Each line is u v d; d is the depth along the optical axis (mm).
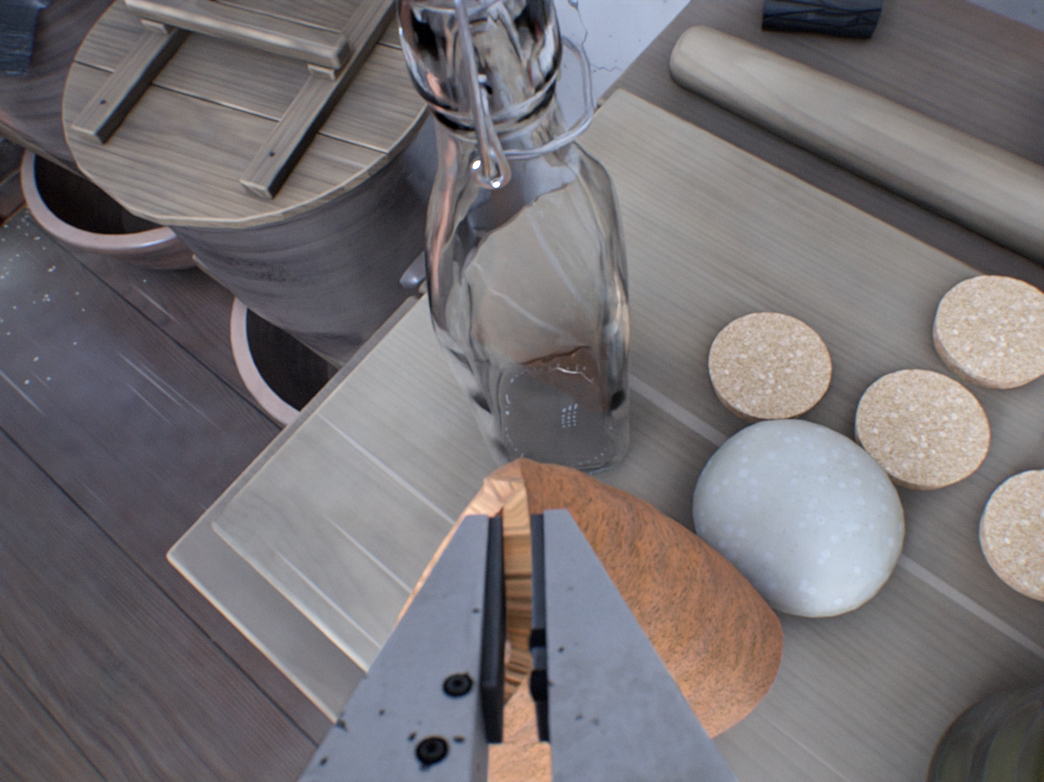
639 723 91
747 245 423
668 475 378
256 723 1109
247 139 728
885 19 521
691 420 388
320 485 396
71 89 780
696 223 432
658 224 434
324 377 1290
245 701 1122
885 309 399
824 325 400
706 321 408
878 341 393
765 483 333
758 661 296
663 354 403
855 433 372
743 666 285
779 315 391
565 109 995
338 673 394
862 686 333
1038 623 335
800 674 337
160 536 1235
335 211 748
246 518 393
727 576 272
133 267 1449
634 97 472
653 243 430
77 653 1177
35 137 1123
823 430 348
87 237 1255
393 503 388
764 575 326
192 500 1253
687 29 495
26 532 1264
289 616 408
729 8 540
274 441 449
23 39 948
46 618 1203
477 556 118
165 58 774
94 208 1433
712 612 251
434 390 410
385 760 89
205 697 1131
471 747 89
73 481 1290
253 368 1126
